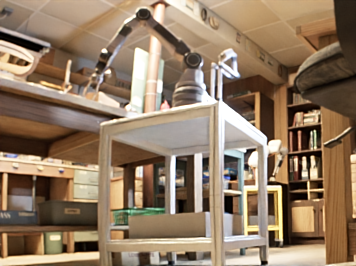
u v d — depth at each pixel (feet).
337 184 3.203
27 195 10.492
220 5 10.302
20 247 10.290
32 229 4.261
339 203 3.199
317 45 3.416
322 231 13.887
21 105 3.834
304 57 14.593
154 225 4.758
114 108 5.195
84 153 6.264
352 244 3.203
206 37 11.049
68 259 7.967
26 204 10.556
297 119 14.407
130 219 4.837
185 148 6.305
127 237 8.150
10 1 7.534
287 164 14.500
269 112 15.474
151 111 8.704
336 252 3.219
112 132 4.572
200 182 7.407
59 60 11.321
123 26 4.759
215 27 10.651
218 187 4.256
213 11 10.611
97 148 6.012
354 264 2.212
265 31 12.258
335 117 3.195
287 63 15.139
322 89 1.910
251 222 11.660
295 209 14.319
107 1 9.026
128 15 10.054
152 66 8.664
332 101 2.069
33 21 8.956
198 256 7.314
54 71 10.690
